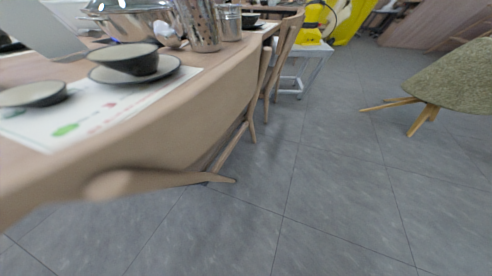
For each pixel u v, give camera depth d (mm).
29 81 233
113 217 611
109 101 191
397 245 545
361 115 1108
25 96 184
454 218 610
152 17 337
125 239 557
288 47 489
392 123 1042
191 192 687
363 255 525
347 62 1914
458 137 944
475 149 874
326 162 807
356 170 771
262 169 775
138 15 321
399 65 1840
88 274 489
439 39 2122
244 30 523
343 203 652
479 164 799
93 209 633
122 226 588
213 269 498
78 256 522
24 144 138
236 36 398
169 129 101
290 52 799
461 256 523
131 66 193
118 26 333
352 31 2223
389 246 543
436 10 1867
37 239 557
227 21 353
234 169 775
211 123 155
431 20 1966
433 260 515
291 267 502
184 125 114
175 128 106
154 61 213
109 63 179
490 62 535
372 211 629
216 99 139
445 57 672
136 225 590
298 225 591
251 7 1296
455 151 863
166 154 119
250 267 502
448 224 594
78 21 423
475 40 574
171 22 375
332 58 2024
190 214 619
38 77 243
